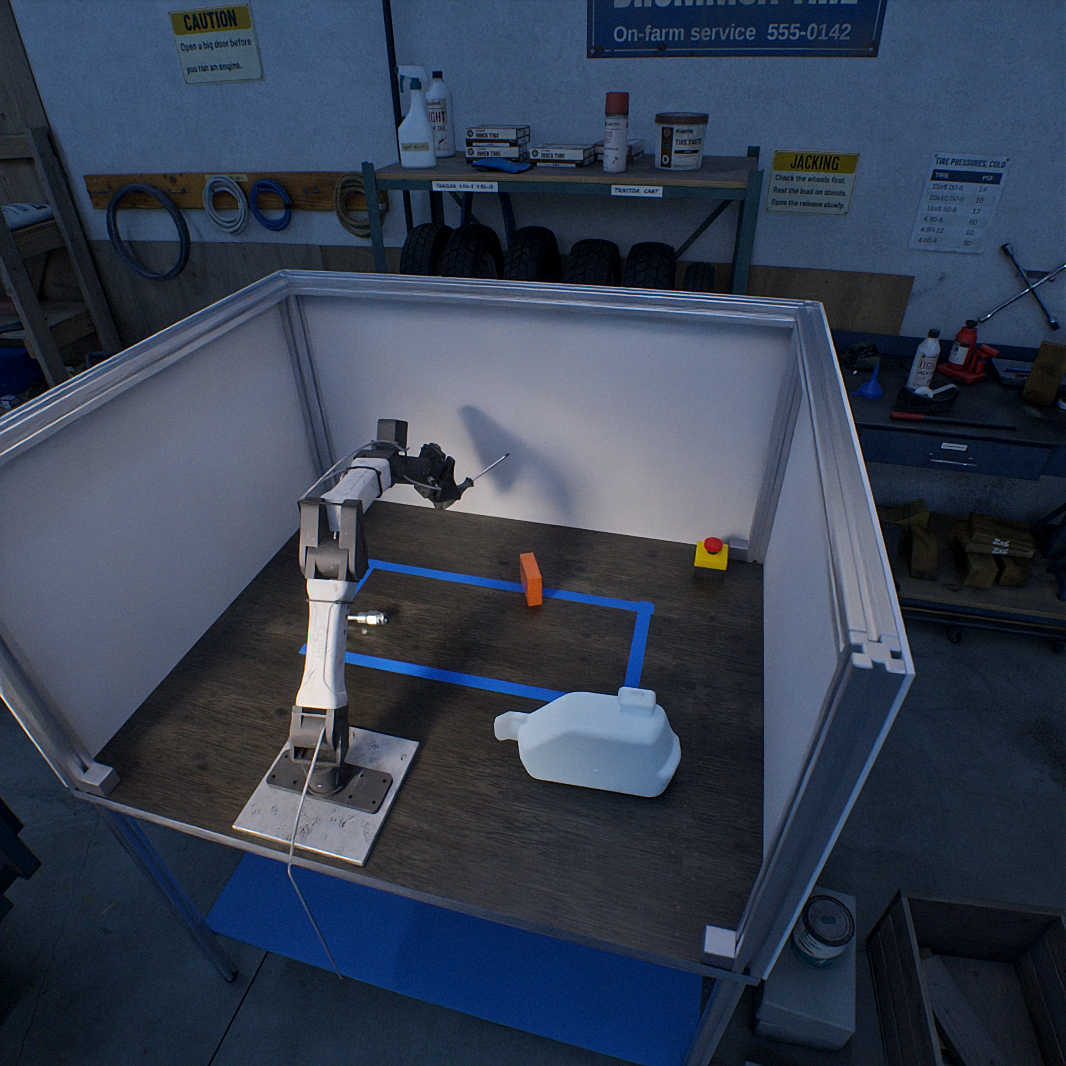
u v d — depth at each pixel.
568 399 1.486
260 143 2.613
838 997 1.390
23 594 0.986
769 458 1.399
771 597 1.341
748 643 1.354
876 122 2.088
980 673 2.341
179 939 1.678
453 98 2.357
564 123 2.318
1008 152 2.038
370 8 2.251
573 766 1.065
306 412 1.641
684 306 1.269
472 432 1.599
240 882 1.574
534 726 1.070
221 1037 1.502
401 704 1.246
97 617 1.127
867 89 2.044
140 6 2.415
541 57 2.218
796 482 1.226
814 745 0.623
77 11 2.476
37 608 1.012
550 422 1.530
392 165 2.133
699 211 2.374
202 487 1.338
